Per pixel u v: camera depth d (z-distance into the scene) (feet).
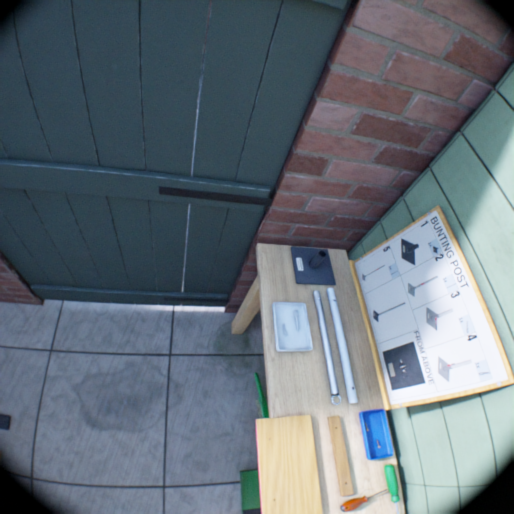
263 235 3.484
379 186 2.888
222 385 4.913
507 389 1.665
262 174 2.738
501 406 1.680
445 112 2.171
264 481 2.142
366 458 2.432
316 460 2.348
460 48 1.731
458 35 1.664
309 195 2.940
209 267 4.193
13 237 3.279
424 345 2.215
